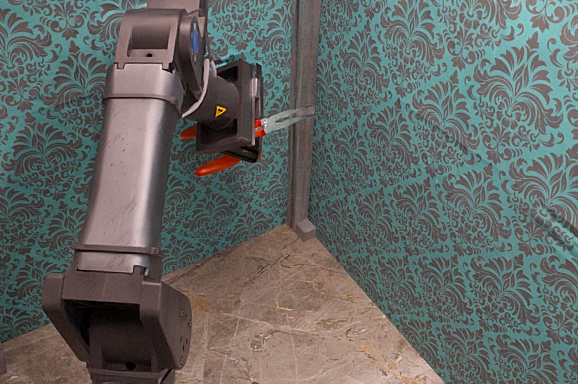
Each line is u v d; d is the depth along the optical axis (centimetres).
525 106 43.2
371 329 77.7
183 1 48.7
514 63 42.6
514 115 44.6
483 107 47.6
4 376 69.9
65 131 59.6
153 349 37.3
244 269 86.7
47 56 53.1
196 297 82.0
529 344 52.6
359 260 81.0
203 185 77.8
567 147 40.8
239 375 71.5
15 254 66.0
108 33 55.4
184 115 49.7
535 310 50.2
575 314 45.7
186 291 82.9
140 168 36.3
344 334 77.0
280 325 78.2
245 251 89.9
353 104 67.2
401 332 76.8
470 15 45.0
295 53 70.5
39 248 67.7
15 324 73.4
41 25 50.7
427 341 71.0
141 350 37.4
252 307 80.7
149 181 36.3
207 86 50.8
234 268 86.9
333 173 78.7
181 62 41.9
